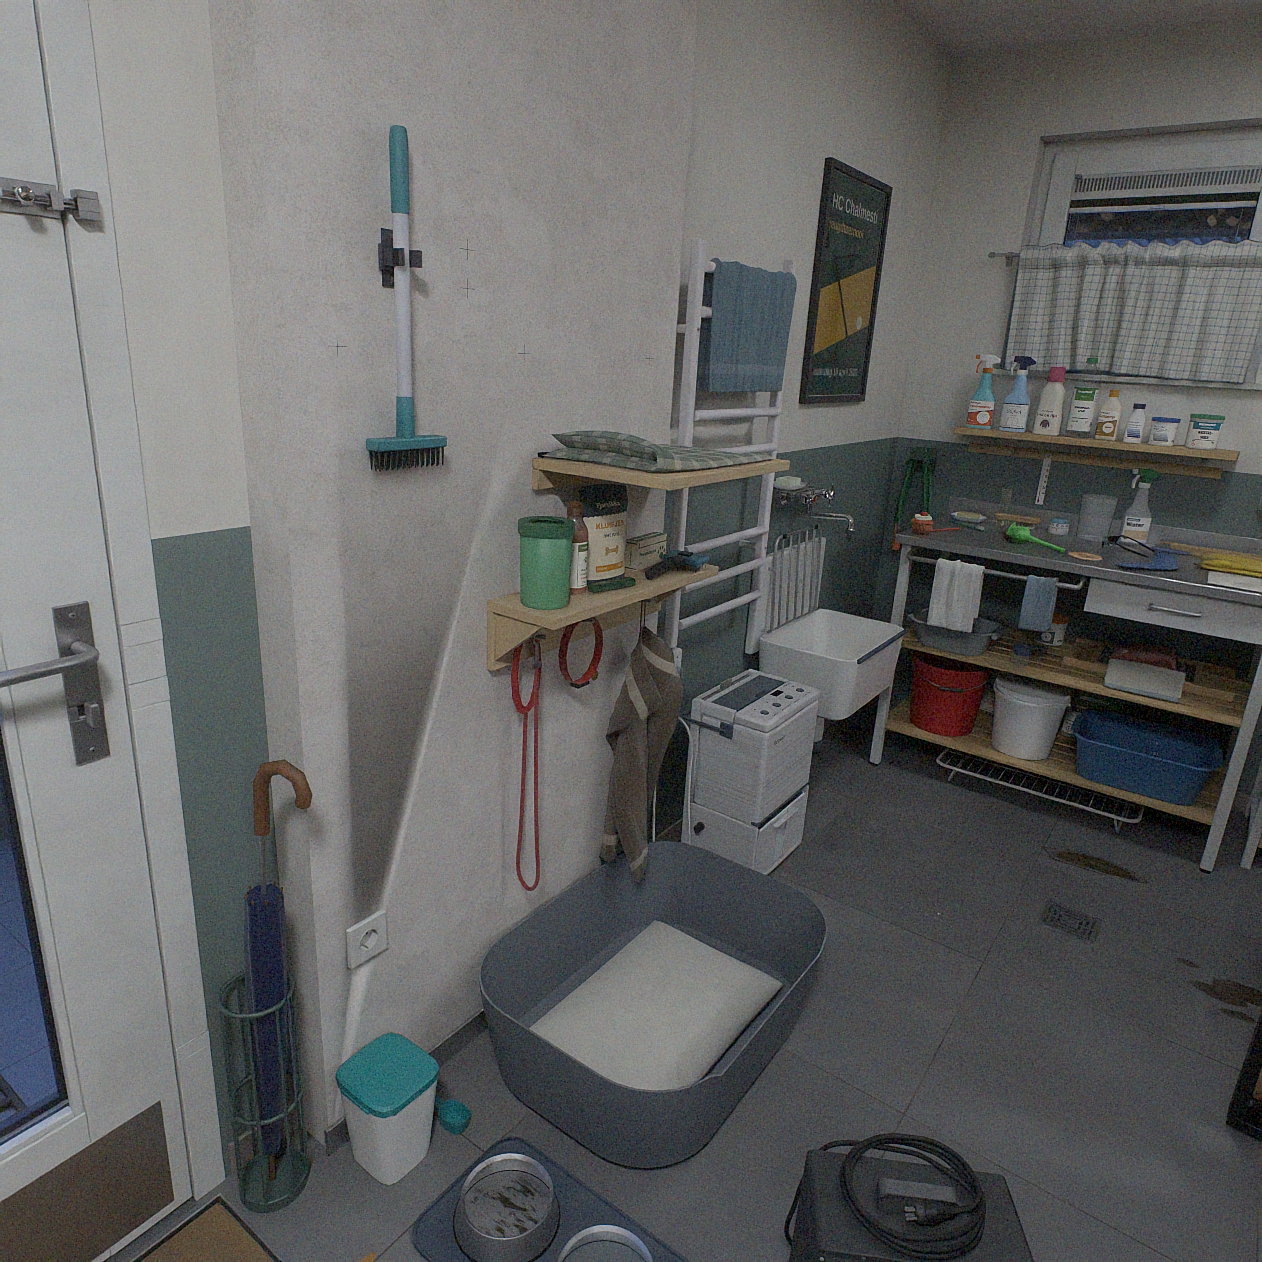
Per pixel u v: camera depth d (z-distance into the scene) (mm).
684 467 1562
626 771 2054
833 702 2682
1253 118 2688
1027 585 2743
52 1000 1251
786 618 2912
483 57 1363
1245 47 2662
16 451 1057
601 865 2199
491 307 1491
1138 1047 1989
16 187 970
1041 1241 1534
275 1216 1504
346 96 1194
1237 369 2794
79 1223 1352
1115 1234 1554
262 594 1348
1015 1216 1257
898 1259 1186
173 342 1177
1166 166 2903
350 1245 1463
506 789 1818
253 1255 1440
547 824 1967
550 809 1963
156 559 1223
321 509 1306
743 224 2259
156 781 1291
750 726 2318
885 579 3705
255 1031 1422
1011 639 3256
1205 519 2983
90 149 1047
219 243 1197
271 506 1281
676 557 1910
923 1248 1185
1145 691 2741
